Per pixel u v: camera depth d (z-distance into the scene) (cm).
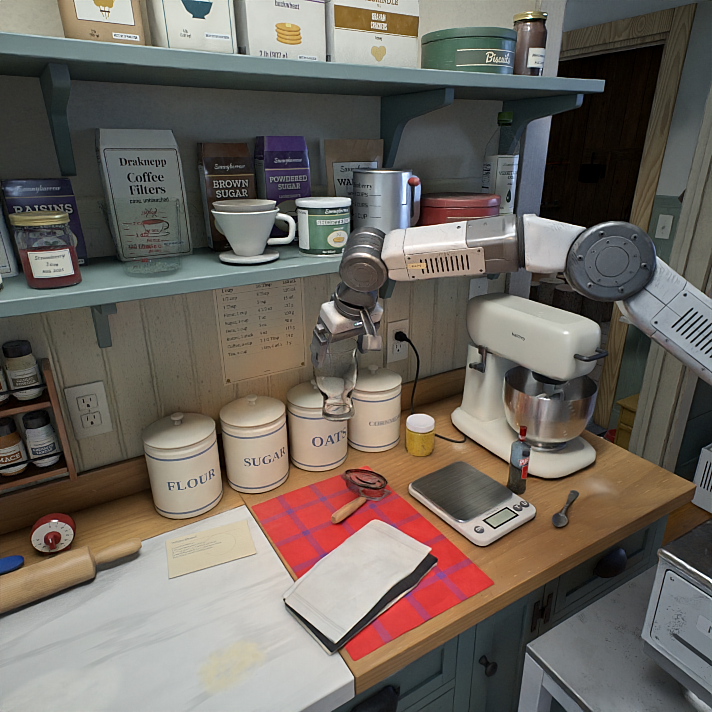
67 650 81.0
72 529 98.9
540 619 107.7
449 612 86.3
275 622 84.7
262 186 104.6
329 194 113.6
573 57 297.4
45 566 89.2
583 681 80.8
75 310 100.0
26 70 77.8
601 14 277.4
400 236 75.4
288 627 83.9
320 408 116.3
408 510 109.5
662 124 260.1
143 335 107.8
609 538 104.3
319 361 91.4
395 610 86.5
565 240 67.9
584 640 87.1
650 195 271.2
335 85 94.2
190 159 102.2
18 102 86.6
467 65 103.7
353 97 115.2
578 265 66.9
